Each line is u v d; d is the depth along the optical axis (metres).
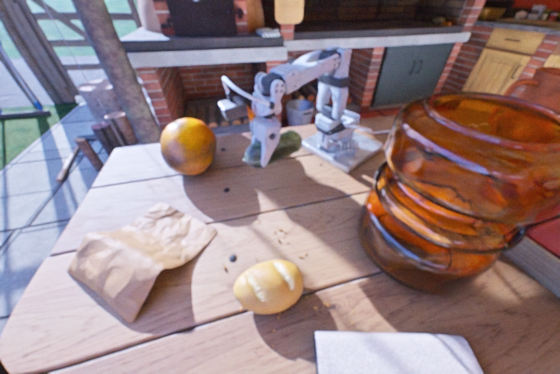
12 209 1.448
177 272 0.355
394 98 2.675
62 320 0.305
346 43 2.118
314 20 2.614
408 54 2.373
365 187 0.514
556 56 1.899
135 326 0.298
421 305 0.321
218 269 0.359
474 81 2.530
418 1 2.790
